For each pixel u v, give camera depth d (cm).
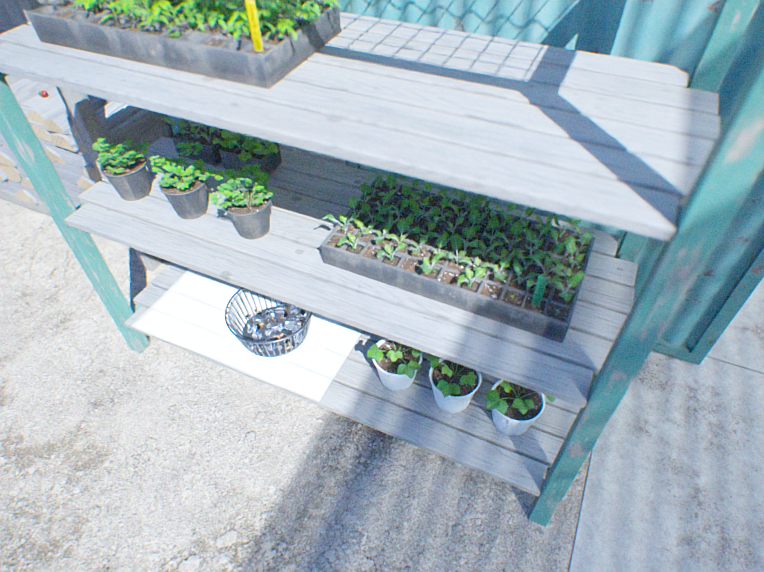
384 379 137.0
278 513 134.1
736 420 151.7
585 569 124.6
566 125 80.9
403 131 80.4
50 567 125.6
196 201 125.0
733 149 54.7
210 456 144.9
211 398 157.7
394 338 103.9
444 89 89.5
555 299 102.5
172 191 123.3
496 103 85.9
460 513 133.8
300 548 128.2
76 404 156.5
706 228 61.6
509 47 101.6
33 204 211.7
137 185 130.9
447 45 102.8
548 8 116.1
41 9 102.5
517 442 130.1
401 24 110.1
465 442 130.2
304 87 90.3
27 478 140.8
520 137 78.5
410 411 138.1
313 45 98.7
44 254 202.6
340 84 91.0
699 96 87.2
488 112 83.9
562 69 94.7
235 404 156.2
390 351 130.3
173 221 128.1
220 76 92.0
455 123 81.5
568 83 90.8
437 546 128.4
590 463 142.9
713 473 140.8
